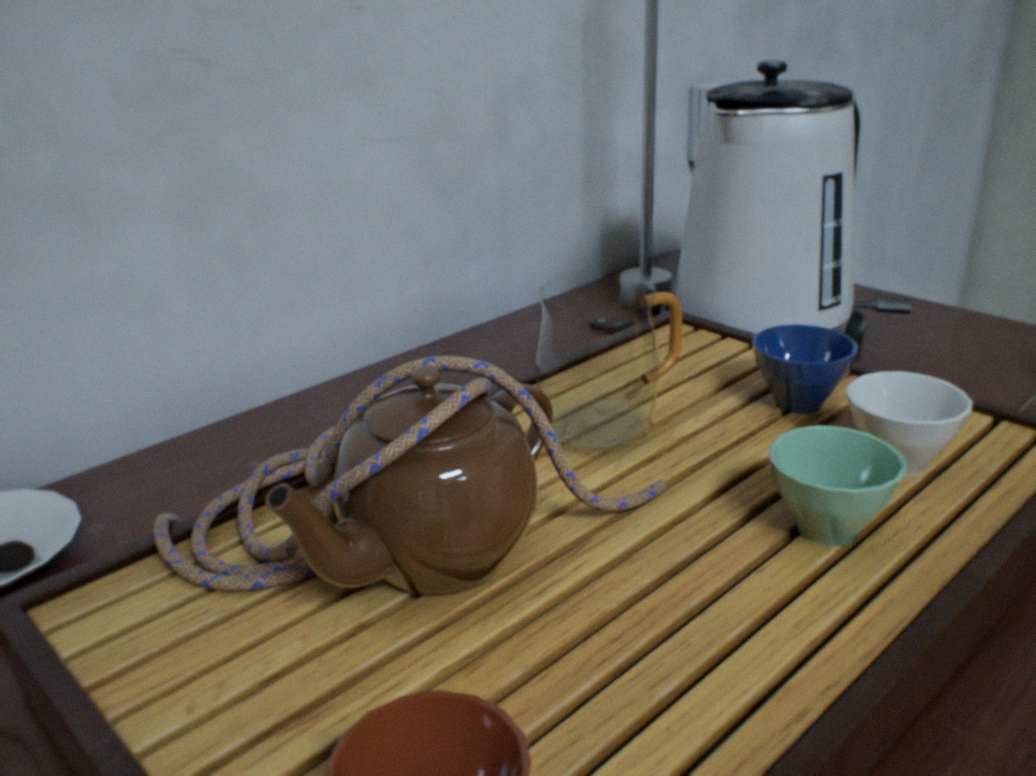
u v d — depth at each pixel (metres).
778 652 0.407
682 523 0.499
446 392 0.440
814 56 1.212
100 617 0.444
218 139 0.682
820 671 0.395
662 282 0.907
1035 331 0.838
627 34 0.953
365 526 0.419
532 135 0.901
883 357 0.798
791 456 0.497
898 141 1.451
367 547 0.414
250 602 0.453
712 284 0.774
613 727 0.371
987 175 1.727
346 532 0.417
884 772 0.402
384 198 0.801
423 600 0.447
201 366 0.726
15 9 0.568
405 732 0.329
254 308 0.743
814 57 1.212
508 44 0.847
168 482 0.647
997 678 0.451
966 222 1.746
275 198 0.728
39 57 0.585
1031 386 0.738
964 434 0.577
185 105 0.658
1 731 0.441
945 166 1.604
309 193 0.748
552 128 0.917
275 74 0.698
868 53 1.307
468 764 0.329
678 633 0.420
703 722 0.372
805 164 0.719
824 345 0.626
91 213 0.634
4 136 0.584
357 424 0.446
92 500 0.629
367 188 0.785
